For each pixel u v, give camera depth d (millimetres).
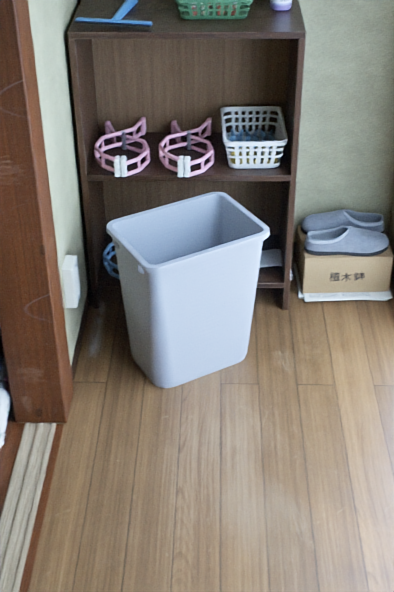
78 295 2362
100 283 2688
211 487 2131
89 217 2558
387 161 2761
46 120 2058
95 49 2569
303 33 2234
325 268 2716
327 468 2177
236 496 2107
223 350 2452
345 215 2766
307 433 2278
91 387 2439
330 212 2805
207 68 2590
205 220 2480
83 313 2632
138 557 1966
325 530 2020
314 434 2275
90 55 2534
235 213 2407
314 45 2561
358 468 2176
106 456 2222
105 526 2039
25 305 2108
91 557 1968
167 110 2668
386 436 2266
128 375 2478
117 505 2090
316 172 2790
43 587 1906
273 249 2809
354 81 2618
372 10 2500
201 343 2392
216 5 2388
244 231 2388
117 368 2504
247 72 2592
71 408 2370
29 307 2111
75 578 1923
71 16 2400
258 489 2124
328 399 2384
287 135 2582
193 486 2135
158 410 2358
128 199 2845
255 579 1914
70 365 2368
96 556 1970
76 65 2301
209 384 2442
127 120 2691
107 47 2565
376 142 2726
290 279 2764
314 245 2687
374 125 2694
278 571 1930
